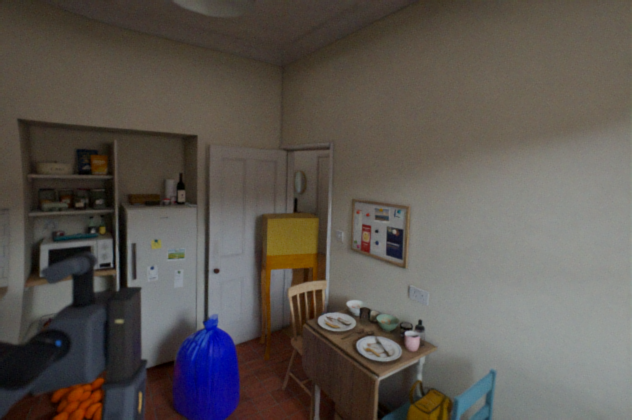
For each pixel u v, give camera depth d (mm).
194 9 1391
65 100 2482
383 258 2336
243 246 3272
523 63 1591
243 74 3259
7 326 2445
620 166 1330
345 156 2686
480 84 1764
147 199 2986
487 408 1634
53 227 2854
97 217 3054
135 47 2709
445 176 1944
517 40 1612
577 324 1448
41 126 2787
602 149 1366
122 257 3025
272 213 3306
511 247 1651
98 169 2841
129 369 1358
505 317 1681
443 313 1974
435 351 2025
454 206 1901
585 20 1422
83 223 2997
